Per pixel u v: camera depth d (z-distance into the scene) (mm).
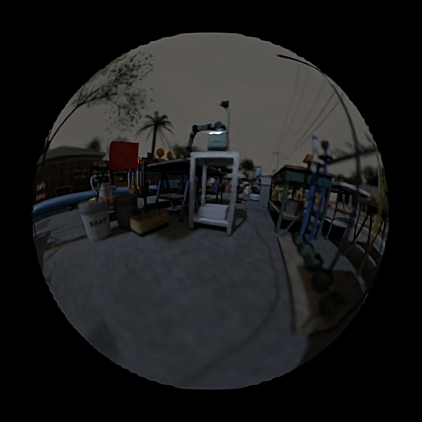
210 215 1101
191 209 1069
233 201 934
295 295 335
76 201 1389
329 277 294
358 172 167
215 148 935
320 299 255
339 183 660
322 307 201
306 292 329
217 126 949
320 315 176
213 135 898
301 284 388
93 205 584
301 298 307
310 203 687
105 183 1457
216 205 1269
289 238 922
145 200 1574
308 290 336
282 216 1064
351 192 617
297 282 408
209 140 921
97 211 620
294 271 493
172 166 1414
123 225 937
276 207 1499
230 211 964
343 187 673
